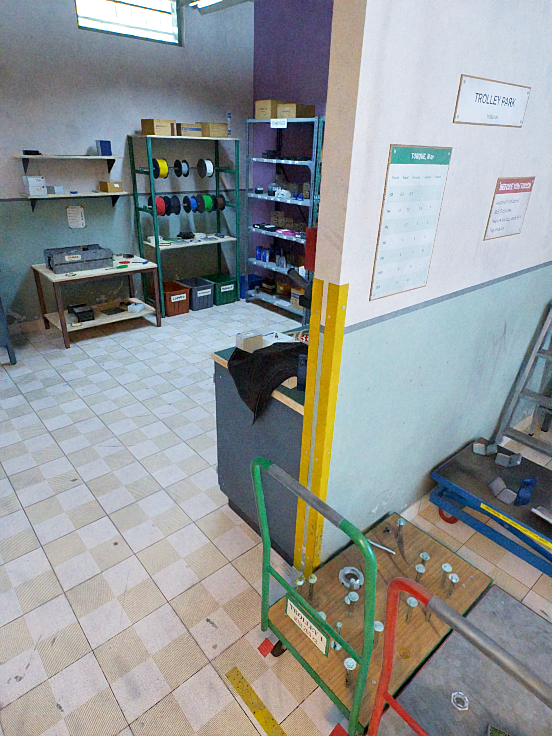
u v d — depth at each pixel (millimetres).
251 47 4735
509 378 2497
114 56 3957
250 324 4646
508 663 723
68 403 3168
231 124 4896
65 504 2299
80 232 4288
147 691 1535
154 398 3263
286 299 5004
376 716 1157
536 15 1422
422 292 1574
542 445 2485
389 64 1096
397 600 917
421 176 1328
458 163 1435
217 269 5447
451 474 2160
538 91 1595
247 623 1759
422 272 1520
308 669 1453
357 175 1160
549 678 1434
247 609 1811
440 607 805
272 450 1821
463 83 1300
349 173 1143
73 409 3100
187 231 4880
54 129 3860
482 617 1611
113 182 4129
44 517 2217
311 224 4178
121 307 4525
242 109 4917
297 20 4243
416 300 1567
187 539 2119
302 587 1697
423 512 2321
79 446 2732
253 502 2061
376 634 1465
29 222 3985
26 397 3225
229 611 1802
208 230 5176
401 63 1121
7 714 1465
